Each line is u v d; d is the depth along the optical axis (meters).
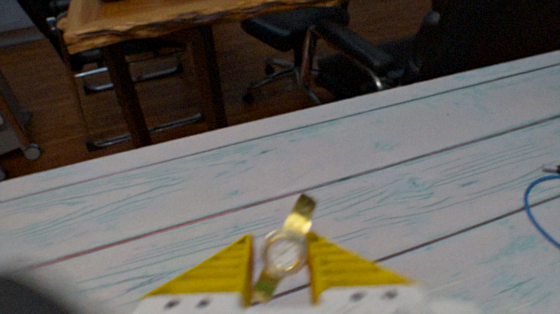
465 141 0.460
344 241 0.356
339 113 0.519
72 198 0.419
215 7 1.018
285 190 0.412
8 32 2.915
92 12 1.047
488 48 0.797
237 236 0.367
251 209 0.393
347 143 0.468
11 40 2.955
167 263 0.347
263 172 0.436
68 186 0.434
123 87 1.352
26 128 2.025
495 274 0.321
